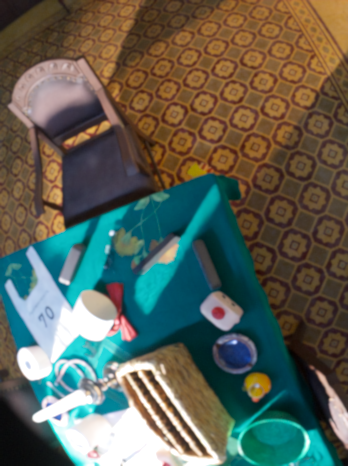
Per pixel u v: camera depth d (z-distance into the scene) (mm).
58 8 2310
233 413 798
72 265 866
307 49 2041
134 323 884
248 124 1887
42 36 2207
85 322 752
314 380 843
